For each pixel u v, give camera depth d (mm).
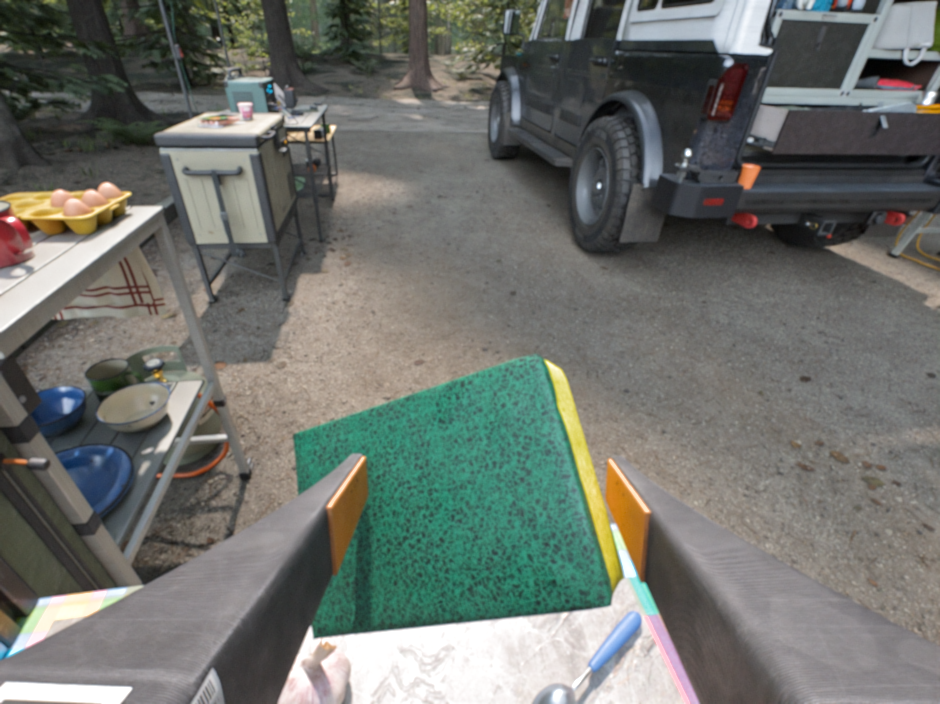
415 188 4262
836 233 2955
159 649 66
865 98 2208
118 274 1041
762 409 1757
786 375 1950
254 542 94
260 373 1843
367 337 2093
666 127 2322
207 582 81
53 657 65
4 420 555
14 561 563
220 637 69
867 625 69
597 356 2026
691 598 85
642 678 368
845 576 1202
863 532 1315
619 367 1961
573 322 2271
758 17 1846
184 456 1404
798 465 1518
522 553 123
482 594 126
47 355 1896
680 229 3525
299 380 1814
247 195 2024
